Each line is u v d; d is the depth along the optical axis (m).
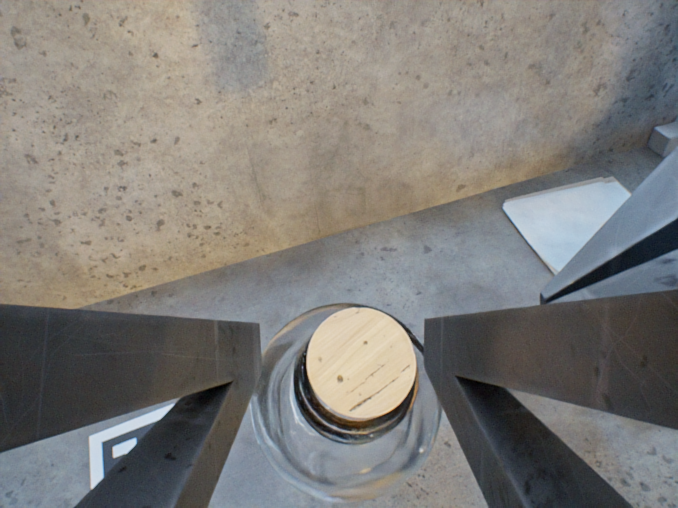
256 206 0.495
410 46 0.433
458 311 0.466
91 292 0.503
